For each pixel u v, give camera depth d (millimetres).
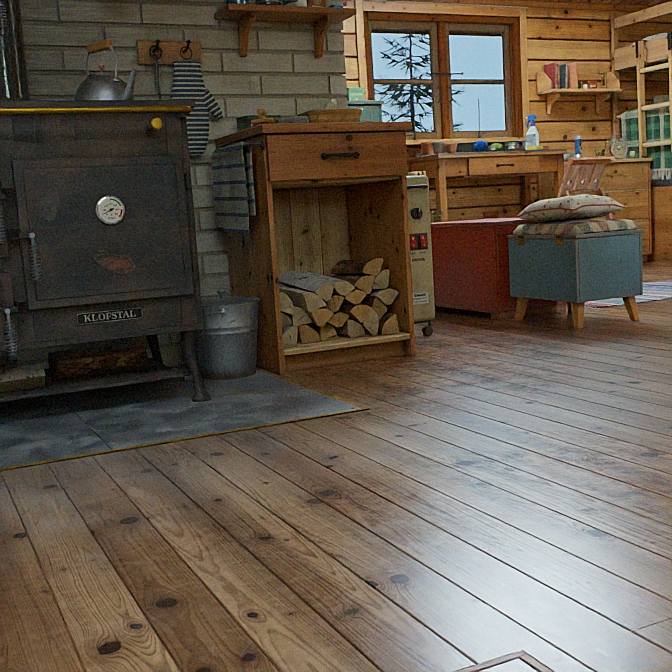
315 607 1150
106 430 2205
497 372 2651
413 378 2641
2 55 2454
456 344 3229
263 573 1271
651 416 2022
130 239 2323
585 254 3379
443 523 1424
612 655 984
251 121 2857
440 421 2097
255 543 1389
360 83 5748
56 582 1286
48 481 1803
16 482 1811
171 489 1697
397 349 3047
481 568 1240
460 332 3521
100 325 2339
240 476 1753
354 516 1483
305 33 3202
